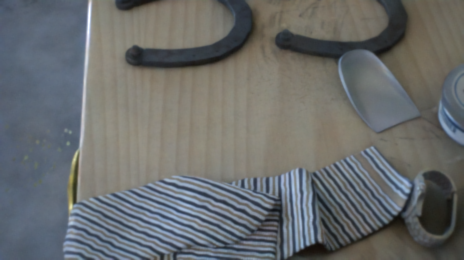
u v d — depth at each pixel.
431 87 0.985
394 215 0.855
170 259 0.824
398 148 0.924
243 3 1.064
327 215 0.860
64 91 2.187
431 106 0.965
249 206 0.850
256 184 0.885
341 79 0.975
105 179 0.891
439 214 0.868
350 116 0.954
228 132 0.936
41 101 2.163
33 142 2.074
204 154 0.915
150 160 0.908
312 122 0.947
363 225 0.853
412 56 1.018
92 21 1.051
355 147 0.924
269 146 0.923
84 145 0.921
